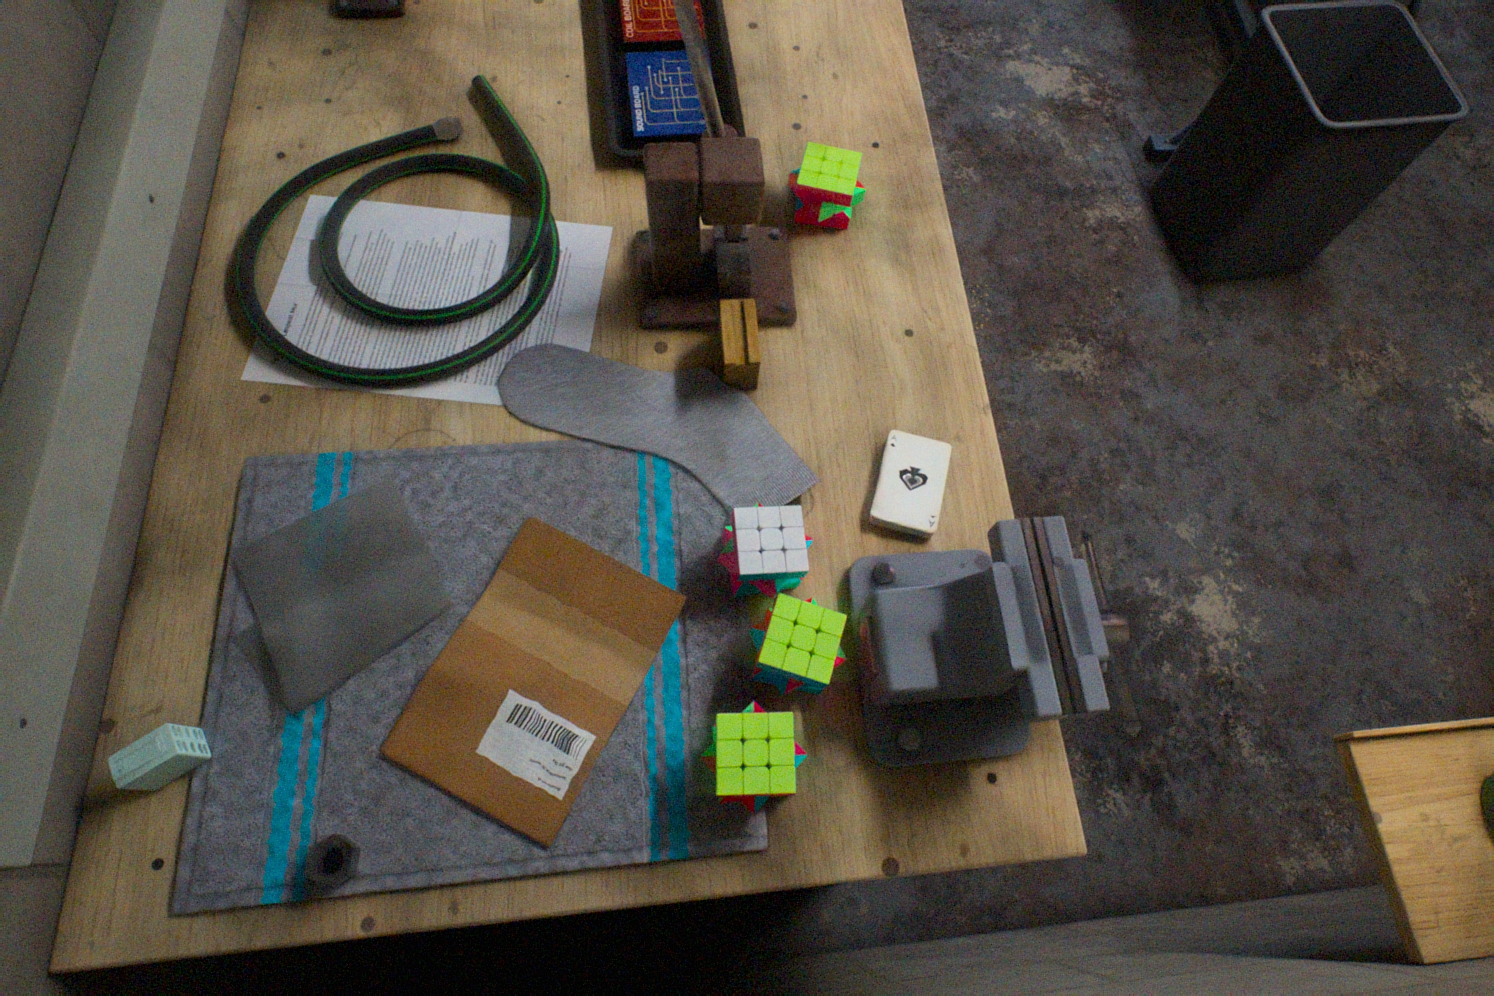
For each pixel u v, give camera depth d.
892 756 0.695
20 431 0.581
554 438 0.800
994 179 2.155
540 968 1.395
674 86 0.964
